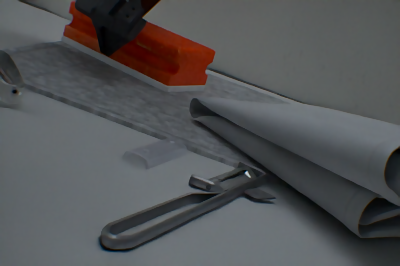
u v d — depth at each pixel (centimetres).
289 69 79.5
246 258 34.1
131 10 56.1
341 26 77.2
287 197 45.1
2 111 43.8
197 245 33.7
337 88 79.5
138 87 60.0
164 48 60.9
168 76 60.9
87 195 35.4
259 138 48.5
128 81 61.0
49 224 31.0
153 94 59.2
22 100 47.3
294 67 79.3
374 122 46.7
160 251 31.9
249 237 36.7
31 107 46.4
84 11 56.3
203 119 53.6
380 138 37.6
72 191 35.3
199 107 55.5
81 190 35.8
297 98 80.1
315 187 42.7
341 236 41.3
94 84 56.2
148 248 31.8
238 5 80.1
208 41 82.1
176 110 56.4
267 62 80.2
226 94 68.9
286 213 42.1
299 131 42.4
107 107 50.9
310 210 44.1
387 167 37.7
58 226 31.1
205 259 32.5
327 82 79.3
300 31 78.3
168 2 81.6
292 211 42.8
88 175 38.0
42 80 52.4
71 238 30.4
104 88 55.9
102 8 54.2
